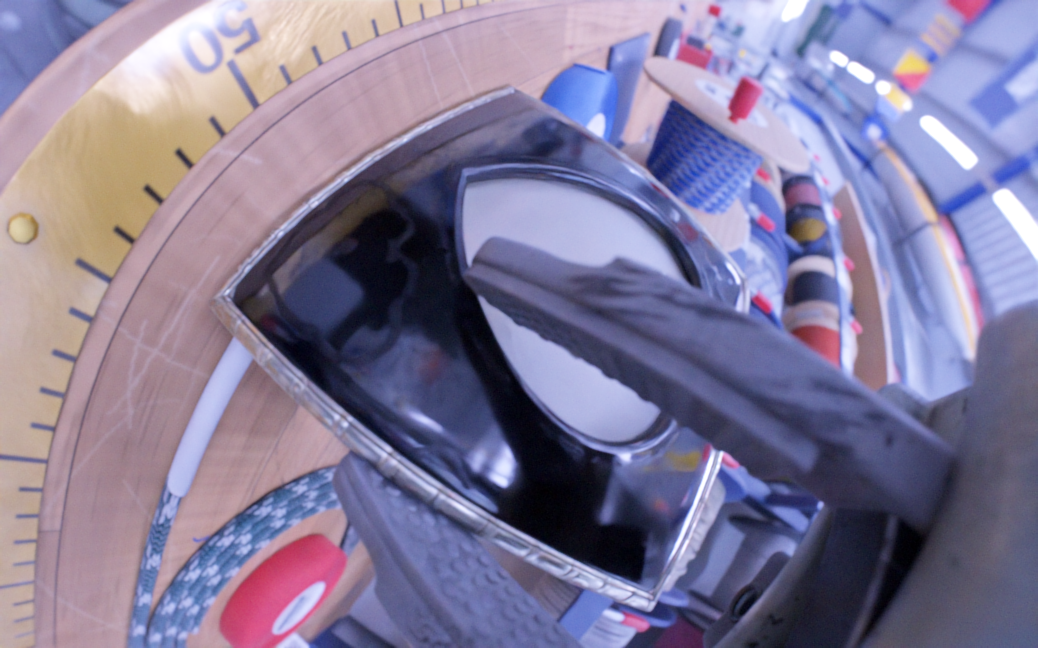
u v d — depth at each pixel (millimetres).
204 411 66
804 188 594
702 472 76
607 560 64
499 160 84
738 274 107
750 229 458
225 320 57
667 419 77
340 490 58
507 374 68
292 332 60
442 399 64
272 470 121
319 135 60
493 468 63
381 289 66
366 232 68
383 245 69
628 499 68
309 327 61
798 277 580
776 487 416
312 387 59
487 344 69
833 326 414
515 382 68
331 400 60
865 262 450
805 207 576
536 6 73
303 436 135
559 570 62
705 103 153
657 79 164
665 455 74
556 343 62
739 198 409
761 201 526
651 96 421
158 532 54
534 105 99
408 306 67
